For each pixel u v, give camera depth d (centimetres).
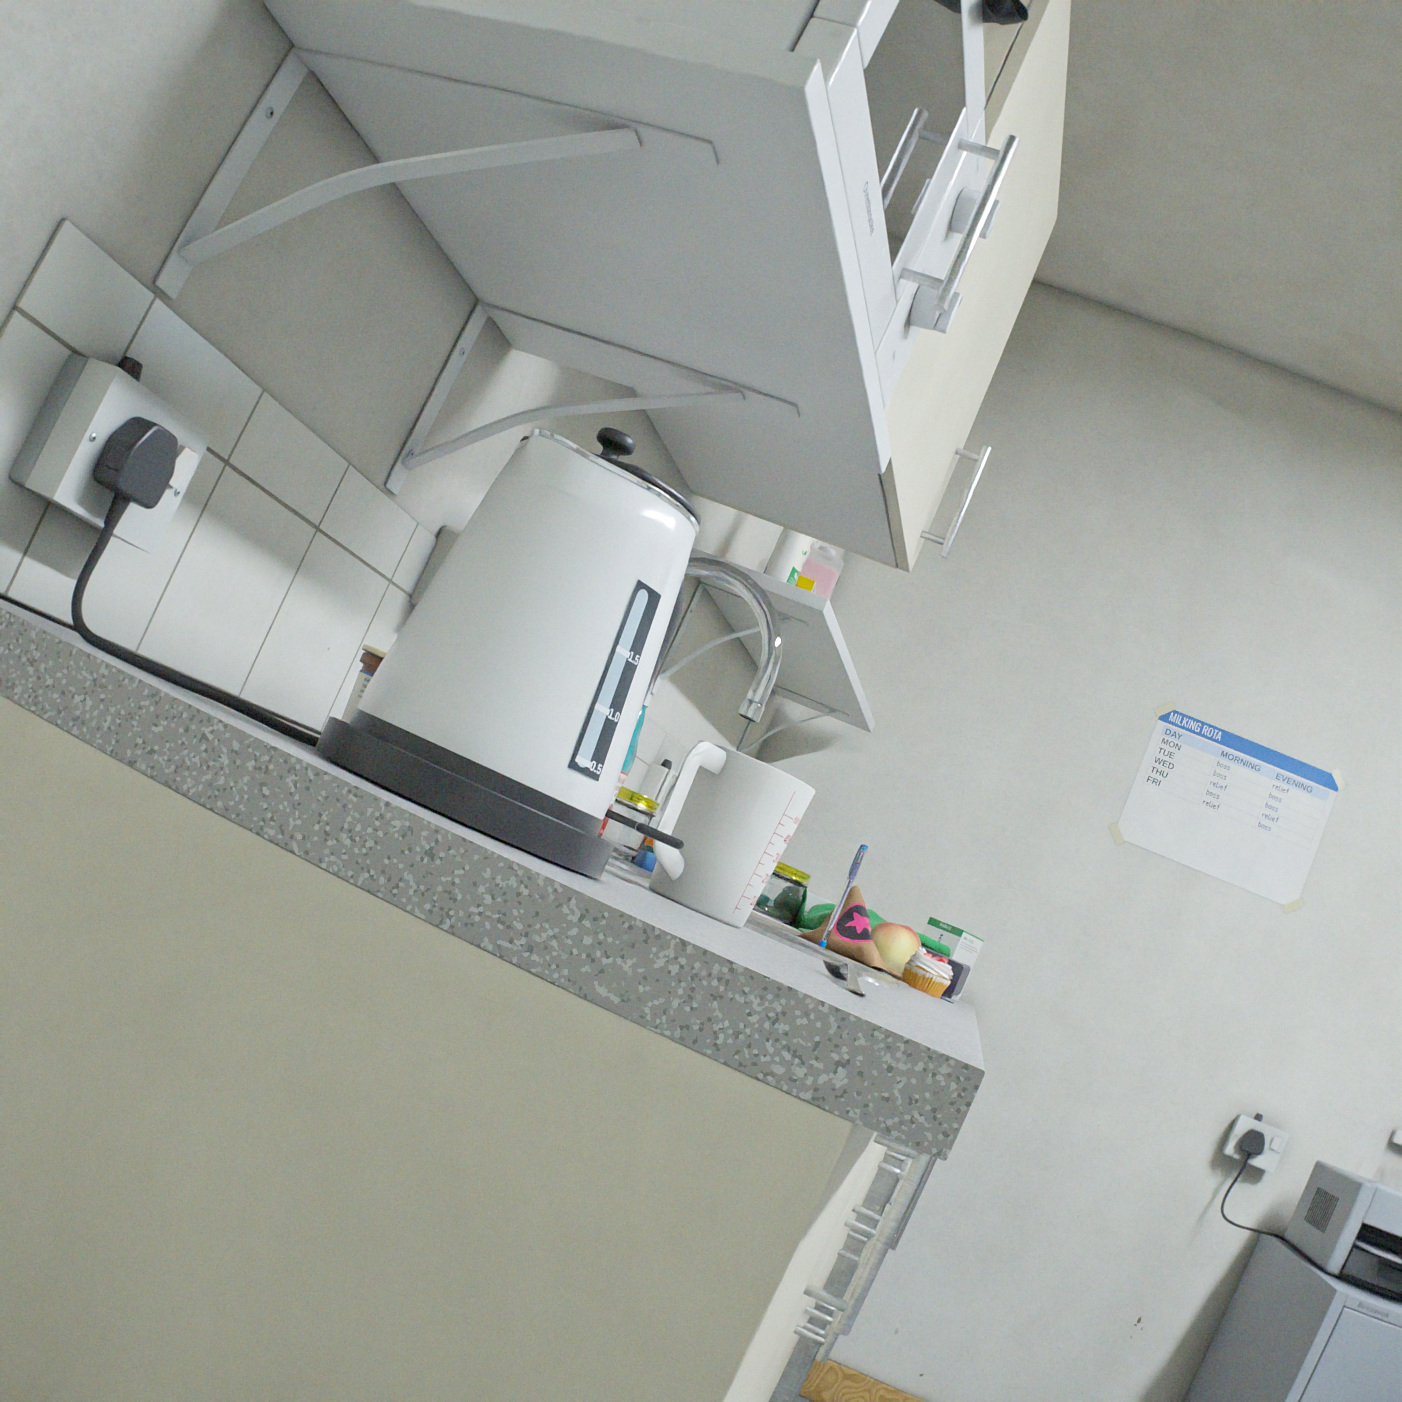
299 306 96.8
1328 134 213.3
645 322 108.8
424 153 93.1
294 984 59.7
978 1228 272.3
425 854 59.8
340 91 87.9
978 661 296.7
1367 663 281.1
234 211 85.7
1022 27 135.9
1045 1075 276.5
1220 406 298.4
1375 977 267.7
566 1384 54.0
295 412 101.7
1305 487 291.2
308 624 114.3
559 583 74.2
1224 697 285.5
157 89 74.3
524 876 58.8
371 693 75.6
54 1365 58.0
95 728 64.3
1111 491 299.0
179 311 84.9
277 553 106.0
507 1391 54.3
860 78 76.8
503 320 121.7
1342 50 191.8
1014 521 301.5
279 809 61.5
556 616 73.9
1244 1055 269.7
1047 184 176.1
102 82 70.0
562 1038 57.1
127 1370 57.4
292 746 70.9
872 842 292.9
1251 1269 254.1
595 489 75.4
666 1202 54.9
